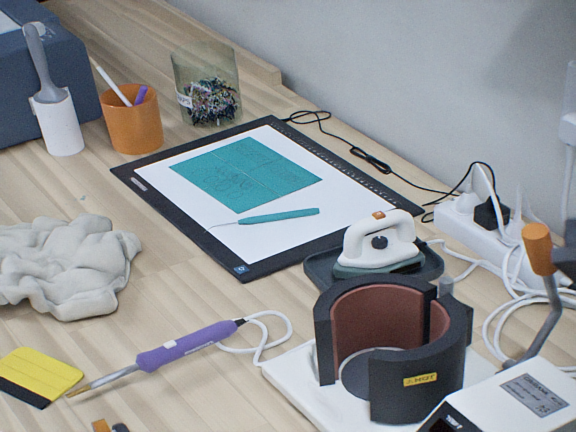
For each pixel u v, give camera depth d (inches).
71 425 43.77
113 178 59.02
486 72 49.46
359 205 54.19
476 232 49.93
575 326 45.92
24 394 45.23
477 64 49.74
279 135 60.55
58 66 60.46
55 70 60.53
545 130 47.85
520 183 51.41
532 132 48.72
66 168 60.34
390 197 54.54
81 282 48.96
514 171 51.35
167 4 75.09
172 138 62.01
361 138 60.14
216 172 57.82
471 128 52.66
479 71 49.87
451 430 36.79
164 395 44.72
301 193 55.55
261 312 46.28
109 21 76.29
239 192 56.02
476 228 50.13
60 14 78.08
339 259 48.63
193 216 54.71
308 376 43.19
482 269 49.65
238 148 59.65
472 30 48.82
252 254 51.62
